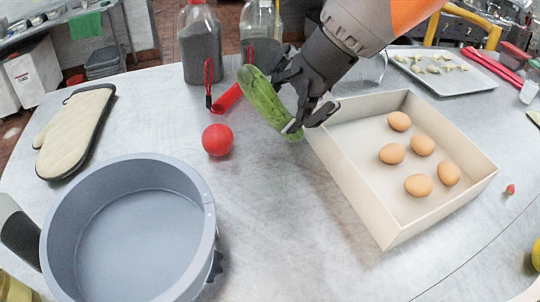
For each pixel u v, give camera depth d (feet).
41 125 1.784
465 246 1.154
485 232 1.208
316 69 1.115
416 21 0.876
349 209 1.353
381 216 1.128
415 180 1.338
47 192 1.287
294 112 1.991
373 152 1.674
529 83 2.385
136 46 9.013
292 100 2.116
